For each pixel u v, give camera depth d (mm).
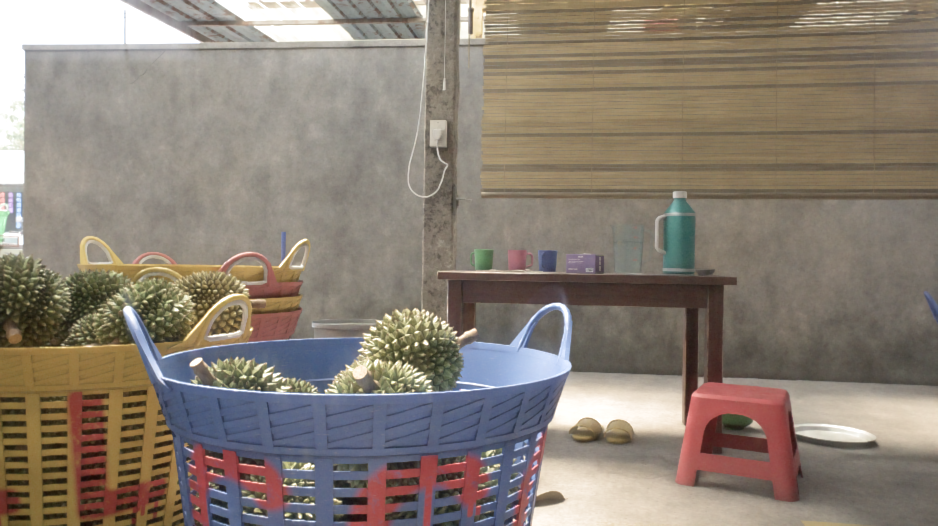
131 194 4772
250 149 4677
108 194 4791
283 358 1542
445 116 3221
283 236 3251
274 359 1528
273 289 2344
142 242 4762
